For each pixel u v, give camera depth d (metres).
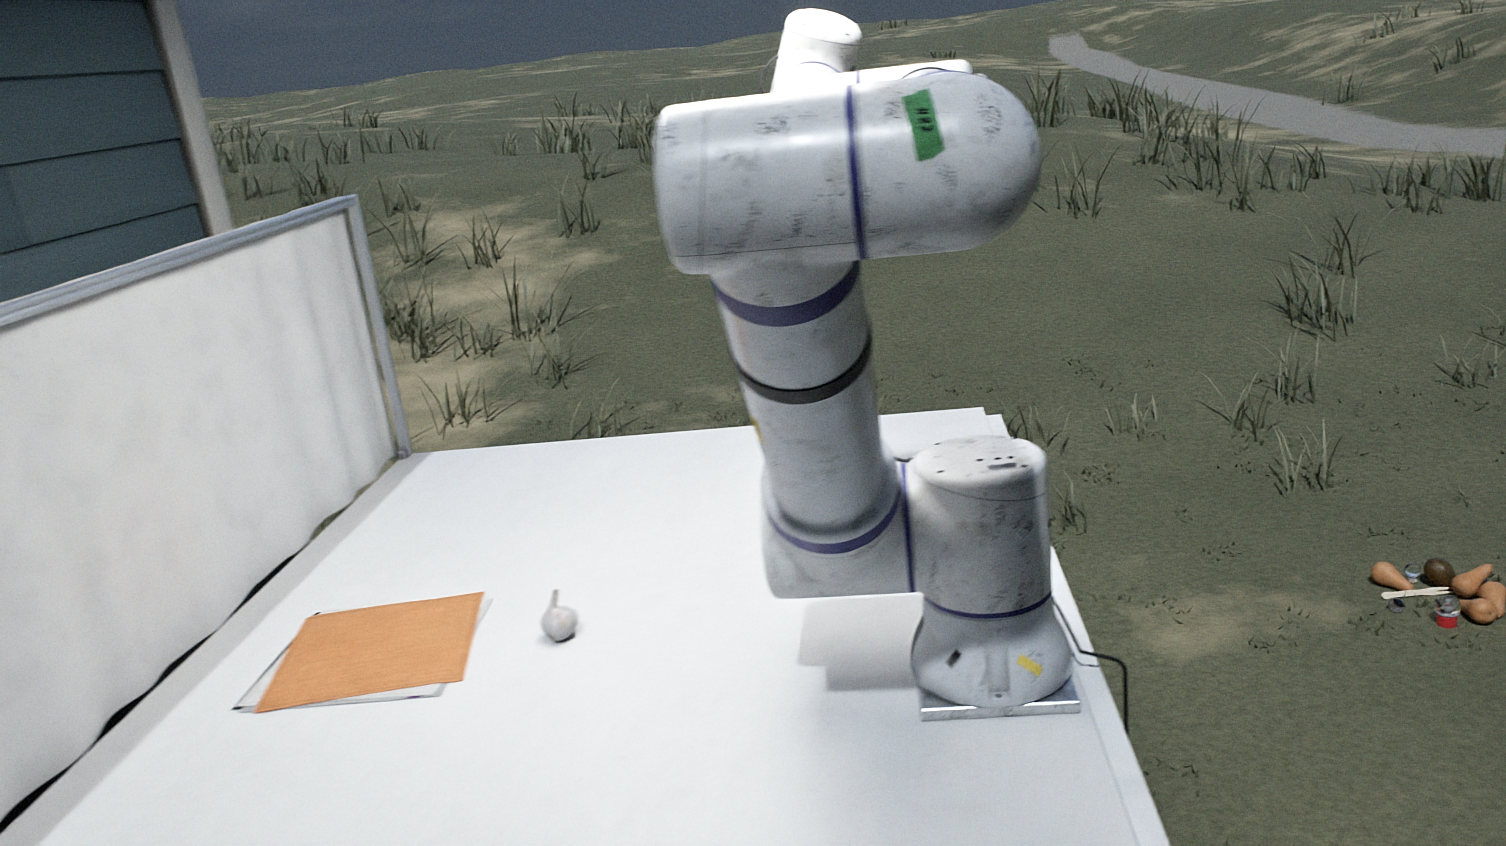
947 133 0.821
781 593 1.381
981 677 1.352
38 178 1.813
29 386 1.499
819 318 0.957
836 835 1.198
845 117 0.837
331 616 1.829
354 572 1.998
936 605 1.379
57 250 1.842
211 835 1.320
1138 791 1.215
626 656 1.608
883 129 0.829
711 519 2.044
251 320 2.037
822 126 0.837
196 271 1.894
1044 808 1.202
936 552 1.324
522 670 1.604
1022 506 1.307
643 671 1.564
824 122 0.838
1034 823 1.181
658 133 0.862
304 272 2.246
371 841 1.276
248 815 1.349
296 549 2.118
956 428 2.356
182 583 1.776
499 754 1.411
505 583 1.885
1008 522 1.307
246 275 2.034
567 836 1.246
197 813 1.365
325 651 1.716
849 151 0.830
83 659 1.562
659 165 0.852
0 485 1.423
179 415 1.800
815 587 1.366
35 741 1.455
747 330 0.978
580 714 1.478
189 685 1.672
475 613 1.781
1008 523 1.307
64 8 1.906
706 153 0.845
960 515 1.312
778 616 1.670
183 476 1.795
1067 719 1.348
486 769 1.384
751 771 1.320
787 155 0.836
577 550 1.980
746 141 0.843
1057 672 1.370
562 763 1.378
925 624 1.417
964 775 1.269
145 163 2.085
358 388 2.435
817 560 1.309
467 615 1.778
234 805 1.372
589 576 1.874
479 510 2.216
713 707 1.458
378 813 1.324
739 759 1.345
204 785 1.420
